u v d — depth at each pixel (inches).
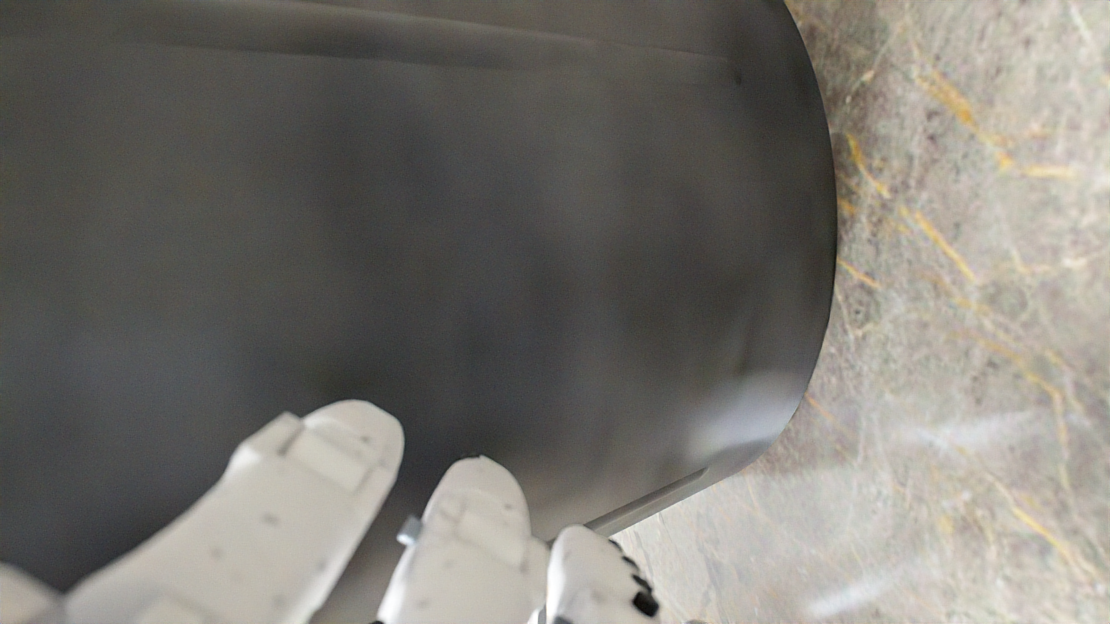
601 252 5.84
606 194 5.82
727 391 7.29
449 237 5.09
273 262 4.44
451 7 5.30
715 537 10.44
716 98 6.59
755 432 8.23
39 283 3.78
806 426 8.39
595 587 3.59
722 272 6.65
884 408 7.31
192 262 4.19
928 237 6.56
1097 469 5.48
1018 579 6.21
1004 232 5.90
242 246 4.34
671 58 6.33
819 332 7.82
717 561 10.48
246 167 4.35
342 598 5.63
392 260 4.87
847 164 7.29
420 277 4.99
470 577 2.74
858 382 7.58
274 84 4.48
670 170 6.20
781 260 7.09
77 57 3.93
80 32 3.93
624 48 6.08
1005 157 5.80
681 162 6.27
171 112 4.15
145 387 4.14
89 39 3.96
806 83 7.35
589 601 3.22
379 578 5.75
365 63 4.83
